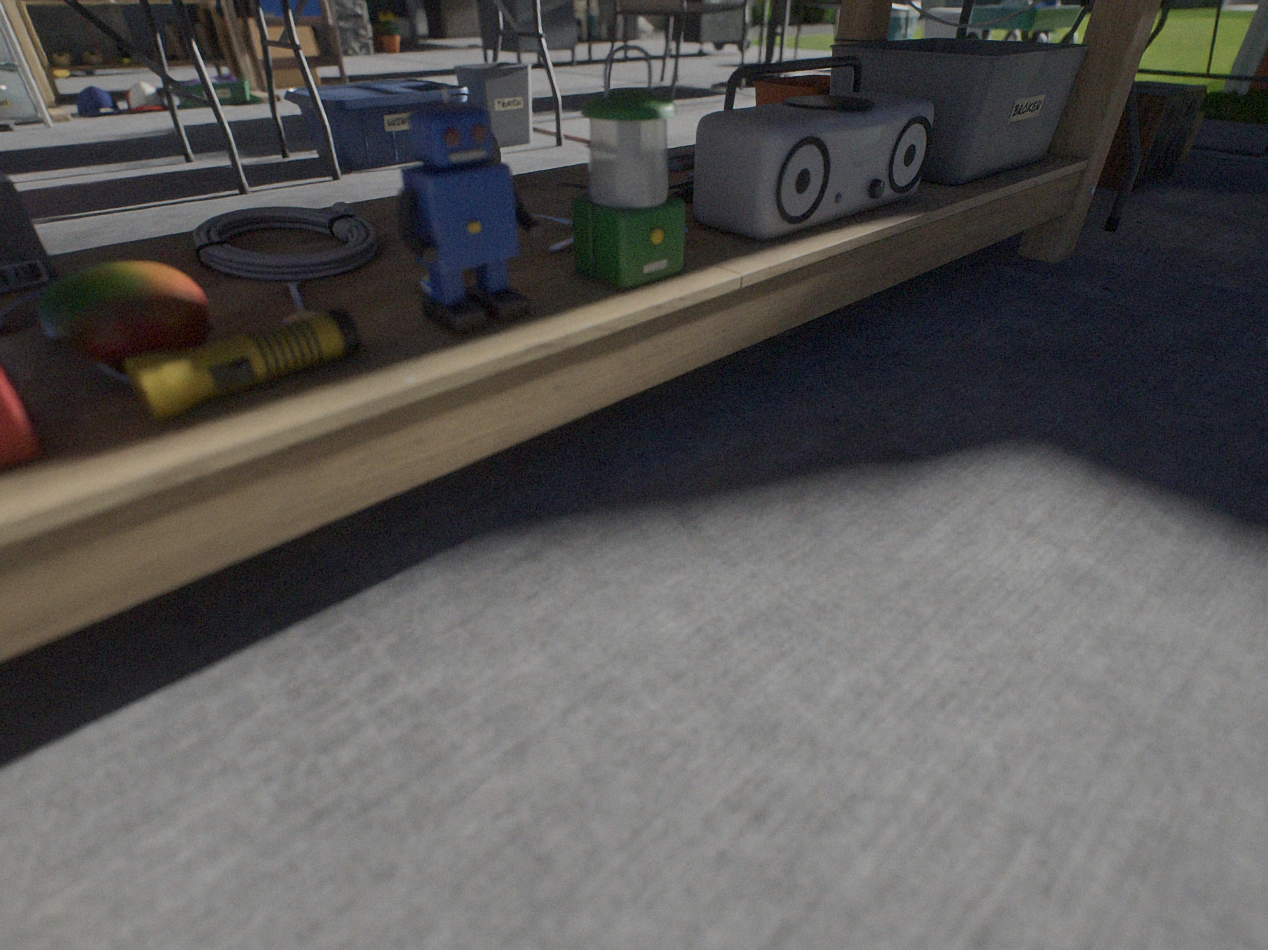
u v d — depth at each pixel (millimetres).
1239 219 1856
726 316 873
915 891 475
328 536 782
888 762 554
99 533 504
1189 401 1038
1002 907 466
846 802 527
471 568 739
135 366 534
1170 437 954
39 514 469
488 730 578
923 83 1185
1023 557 753
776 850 497
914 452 924
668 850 497
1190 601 699
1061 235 1517
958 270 1518
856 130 959
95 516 497
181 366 552
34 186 2166
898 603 697
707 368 1127
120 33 5475
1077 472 885
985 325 1271
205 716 589
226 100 3612
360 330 711
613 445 938
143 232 1756
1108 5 1314
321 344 621
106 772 547
